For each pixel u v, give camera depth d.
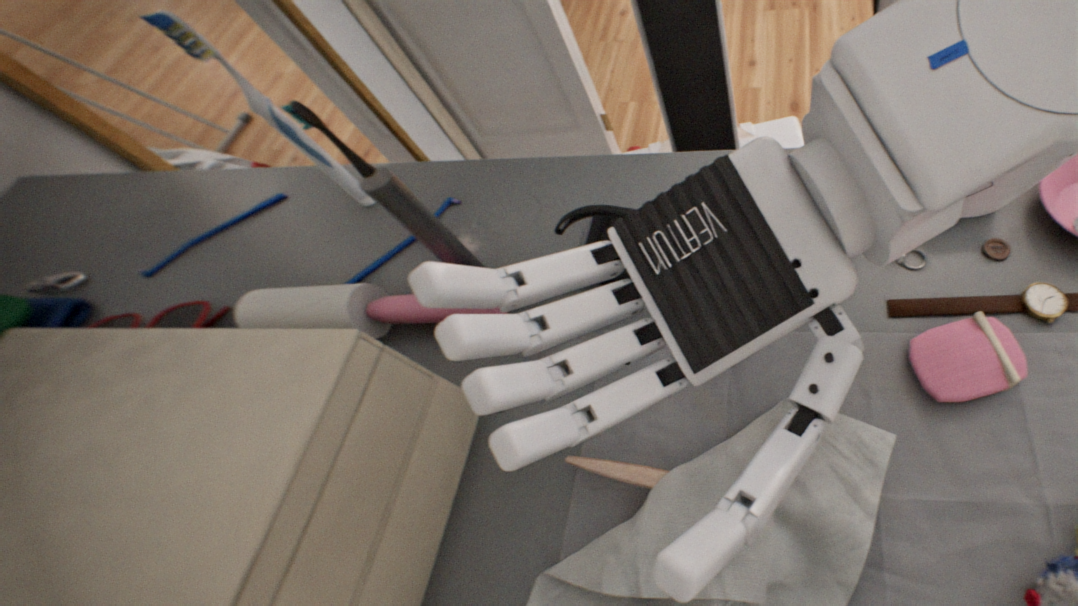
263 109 0.395
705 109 0.704
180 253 0.489
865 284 0.401
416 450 0.314
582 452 0.355
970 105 0.147
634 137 1.779
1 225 0.537
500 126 1.415
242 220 0.505
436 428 0.331
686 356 0.193
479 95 1.324
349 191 0.477
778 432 0.179
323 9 0.992
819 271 0.192
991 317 0.361
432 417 0.327
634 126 1.807
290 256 0.475
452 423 0.347
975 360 0.339
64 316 0.443
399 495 0.300
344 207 0.500
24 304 0.424
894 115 0.149
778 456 0.171
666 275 0.194
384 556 0.289
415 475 0.313
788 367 0.372
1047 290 0.375
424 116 1.264
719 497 0.308
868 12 2.002
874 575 0.302
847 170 0.180
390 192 0.329
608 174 0.488
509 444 0.147
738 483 0.164
